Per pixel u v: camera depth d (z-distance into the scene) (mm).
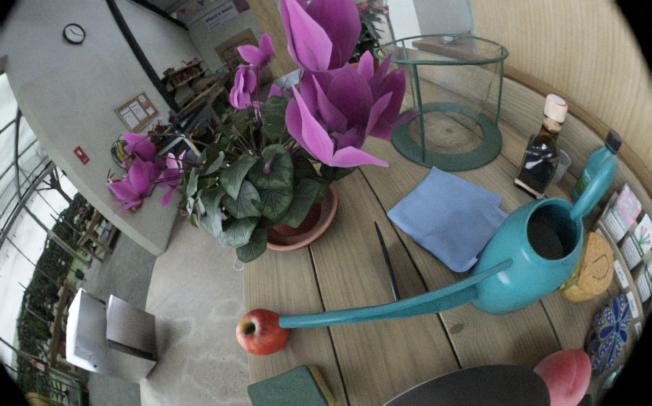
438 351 158
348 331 218
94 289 2100
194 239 1792
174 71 2736
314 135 123
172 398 708
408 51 570
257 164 191
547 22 140
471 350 140
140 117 2026
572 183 167
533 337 101
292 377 171
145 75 2235
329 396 156
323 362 199
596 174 55
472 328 157
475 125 358
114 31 1426
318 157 143
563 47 139
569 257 75
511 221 136
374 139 452
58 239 2082
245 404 674
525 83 338
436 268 227
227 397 716
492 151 292
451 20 733
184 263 1615
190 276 1477
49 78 538
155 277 1641
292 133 147
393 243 277
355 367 183
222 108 3883
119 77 1654
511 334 123
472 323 160
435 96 487
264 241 214
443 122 403
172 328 1156
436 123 410
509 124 316
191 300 1298
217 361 903
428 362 155
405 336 188
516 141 283
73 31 648
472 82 375
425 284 221
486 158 289
